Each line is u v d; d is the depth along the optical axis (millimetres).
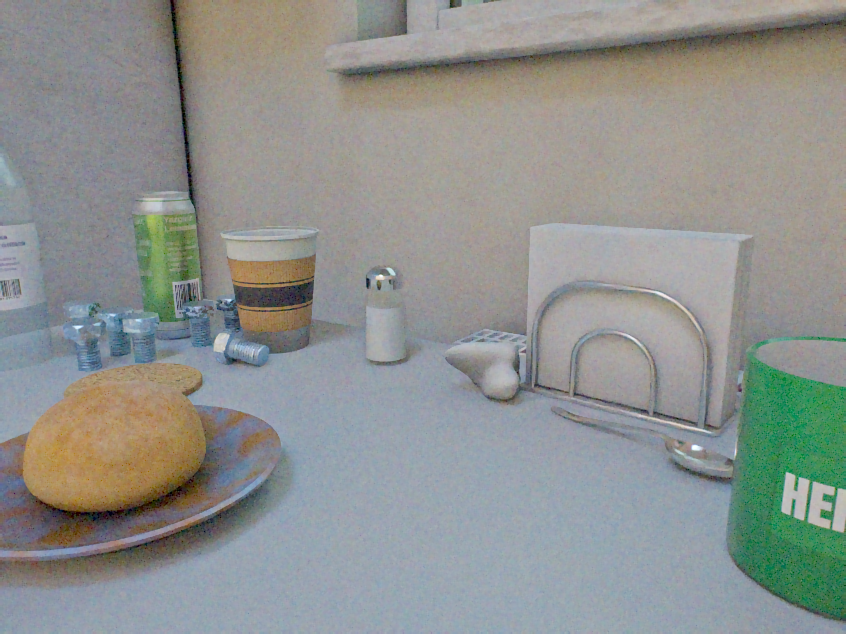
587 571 290
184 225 642
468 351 485
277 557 302
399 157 793
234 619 262
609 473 379
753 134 573
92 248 909
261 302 594
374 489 362
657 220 634
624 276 451
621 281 453
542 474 378
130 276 960
